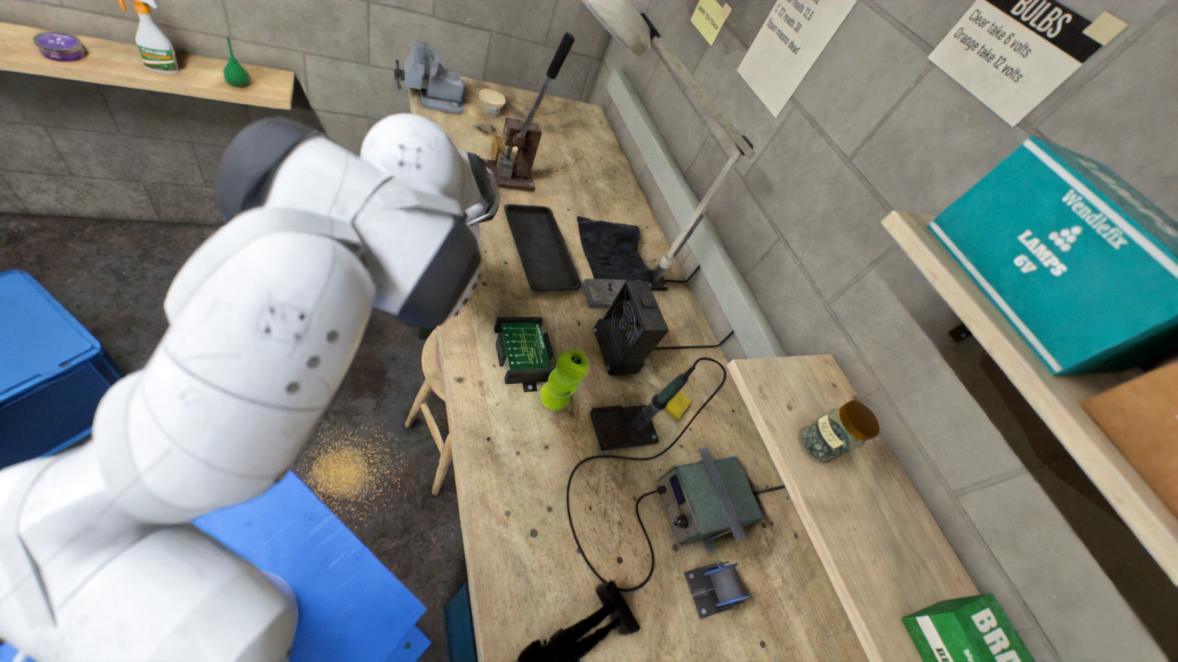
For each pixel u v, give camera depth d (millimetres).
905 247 562
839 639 888
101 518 292
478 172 595
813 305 989
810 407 836
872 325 873
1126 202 447
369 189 366
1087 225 439
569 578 788
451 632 1219
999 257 505
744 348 1123
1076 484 618
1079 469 615
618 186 1544
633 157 1634
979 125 707
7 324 1220
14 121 1471
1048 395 444
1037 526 657
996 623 599
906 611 657
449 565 1540
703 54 1282
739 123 1167
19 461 1279
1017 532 679
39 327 1242
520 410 941
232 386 283
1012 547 685
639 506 908
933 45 761
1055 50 621
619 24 627
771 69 1067
